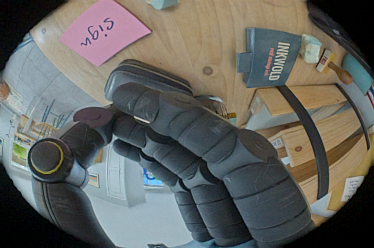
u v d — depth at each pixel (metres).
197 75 0.141
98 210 1.118
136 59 0.106
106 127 0.057
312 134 0.096
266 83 0.131
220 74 0.140
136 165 3.003
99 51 0.076
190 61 0.118
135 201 2.106
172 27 0.073
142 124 0.071
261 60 0.095
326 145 0.082
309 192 0.054
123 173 2.388
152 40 0.086
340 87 0.110
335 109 0.162
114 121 0.066
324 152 0.075
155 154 0.063
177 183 0.069
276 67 0.102
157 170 0.075
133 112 0.053
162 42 0.090
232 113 0.246
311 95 0.133
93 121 0.053
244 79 0.141
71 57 0.074
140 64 0.105
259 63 0.099
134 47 0.090
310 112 0.254
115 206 1.684
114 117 0.067
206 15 0.059
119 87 0.050
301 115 0.115
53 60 0.063
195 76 0.142
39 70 0.410
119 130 0.064
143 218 1.267
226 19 0.062
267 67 0.104
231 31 0.077
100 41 0.065
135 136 0.065
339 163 0.052
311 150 0.089
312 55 0.062
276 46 0.073
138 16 0.054
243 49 0.099
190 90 0.145
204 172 0.052
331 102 0.111
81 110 0.055
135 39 0.074
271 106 0.142
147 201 2.617
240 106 0.223
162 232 0.742
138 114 0.052
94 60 0.085
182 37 0.086
